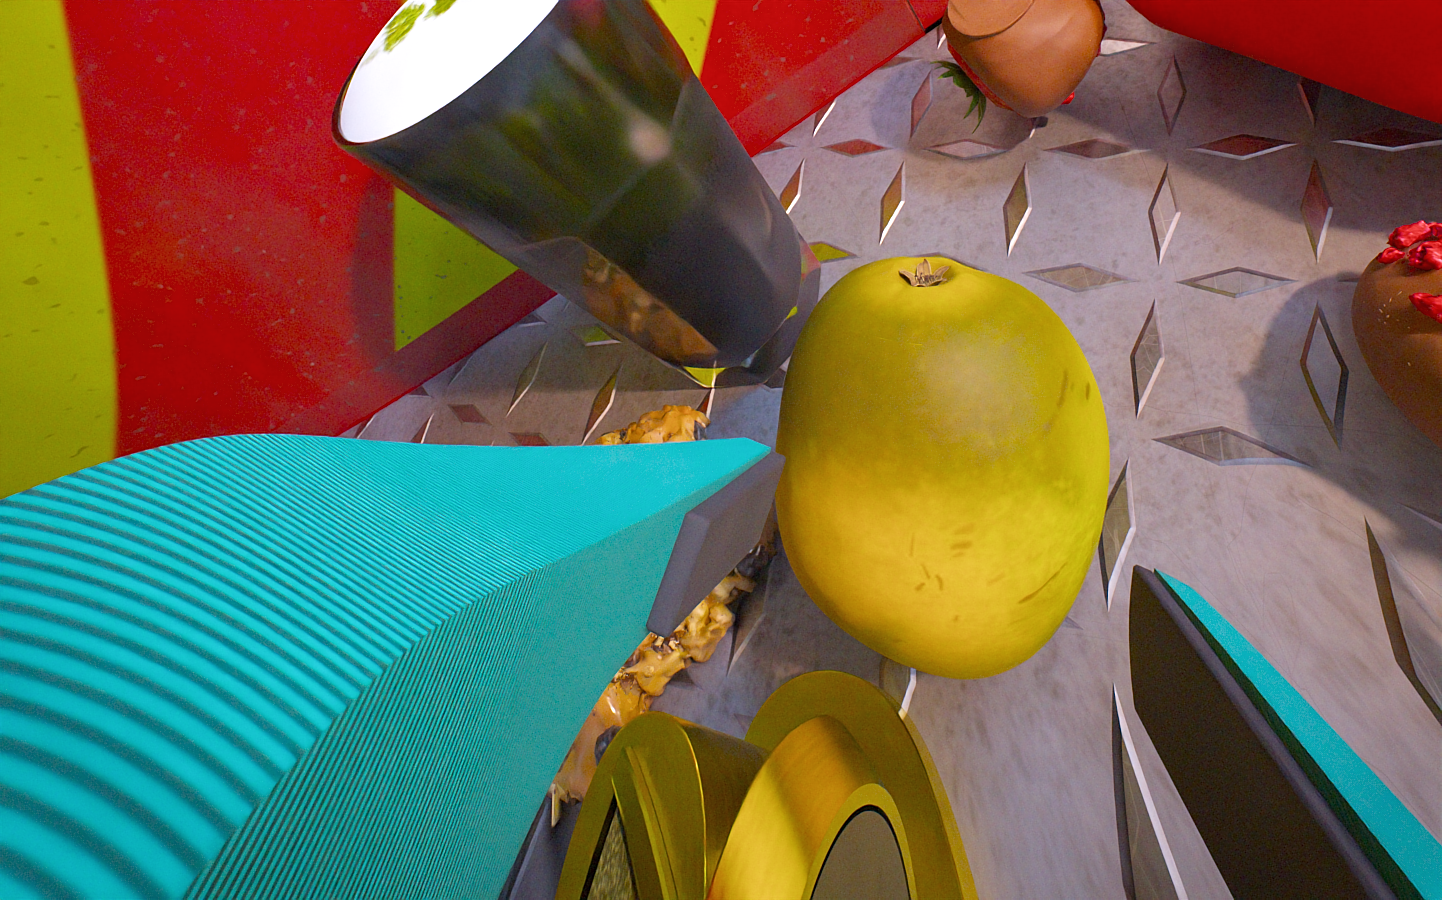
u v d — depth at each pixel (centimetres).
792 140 30.1
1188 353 17.3
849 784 9.6
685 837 9.9
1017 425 11.7
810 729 10.0
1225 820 5.6
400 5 24.0
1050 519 11.4
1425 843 5.3
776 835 9.0
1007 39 21.8
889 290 13.6
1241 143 20.6
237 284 26.2
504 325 30.8
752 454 7.6
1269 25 17.8
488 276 29.4
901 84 29.3
